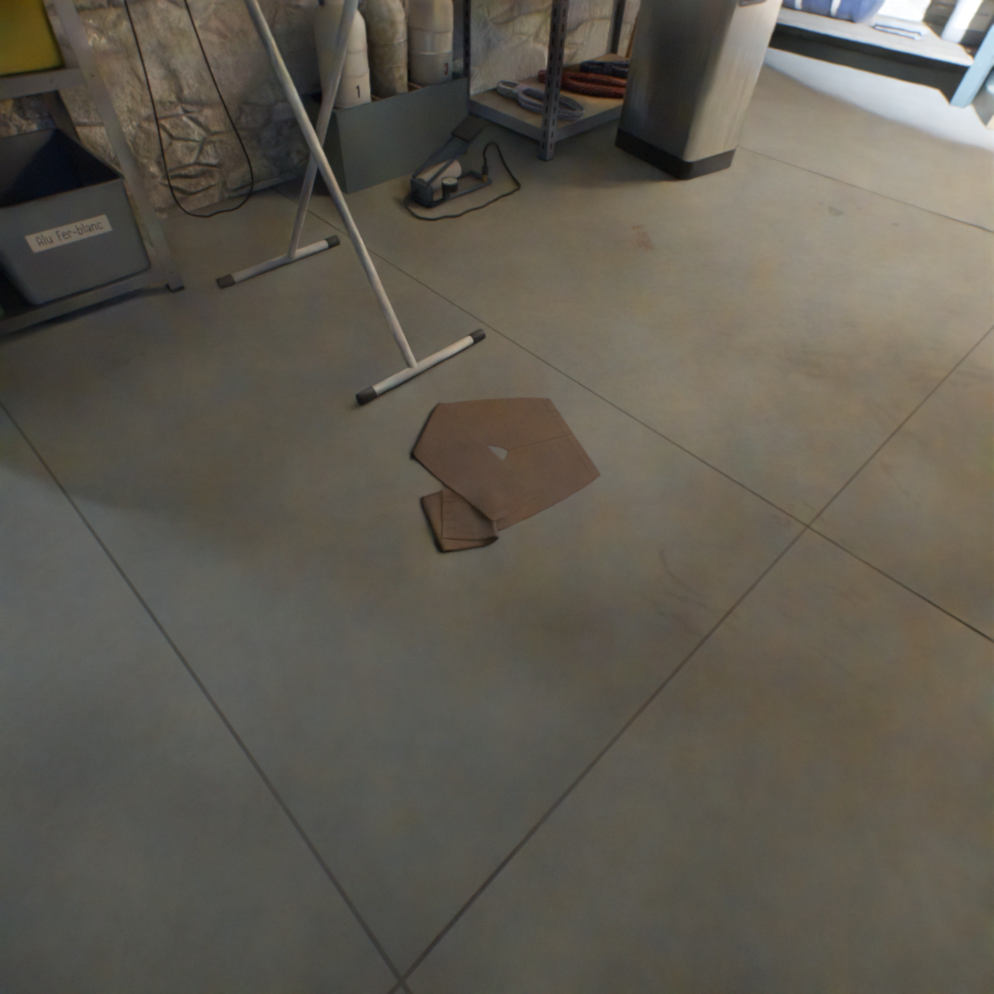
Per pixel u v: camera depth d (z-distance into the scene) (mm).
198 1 1697
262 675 984
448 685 982
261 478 1253
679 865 833
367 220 1973
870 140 2518
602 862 832
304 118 1267
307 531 1170
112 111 1364
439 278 1766
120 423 1342
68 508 1188
